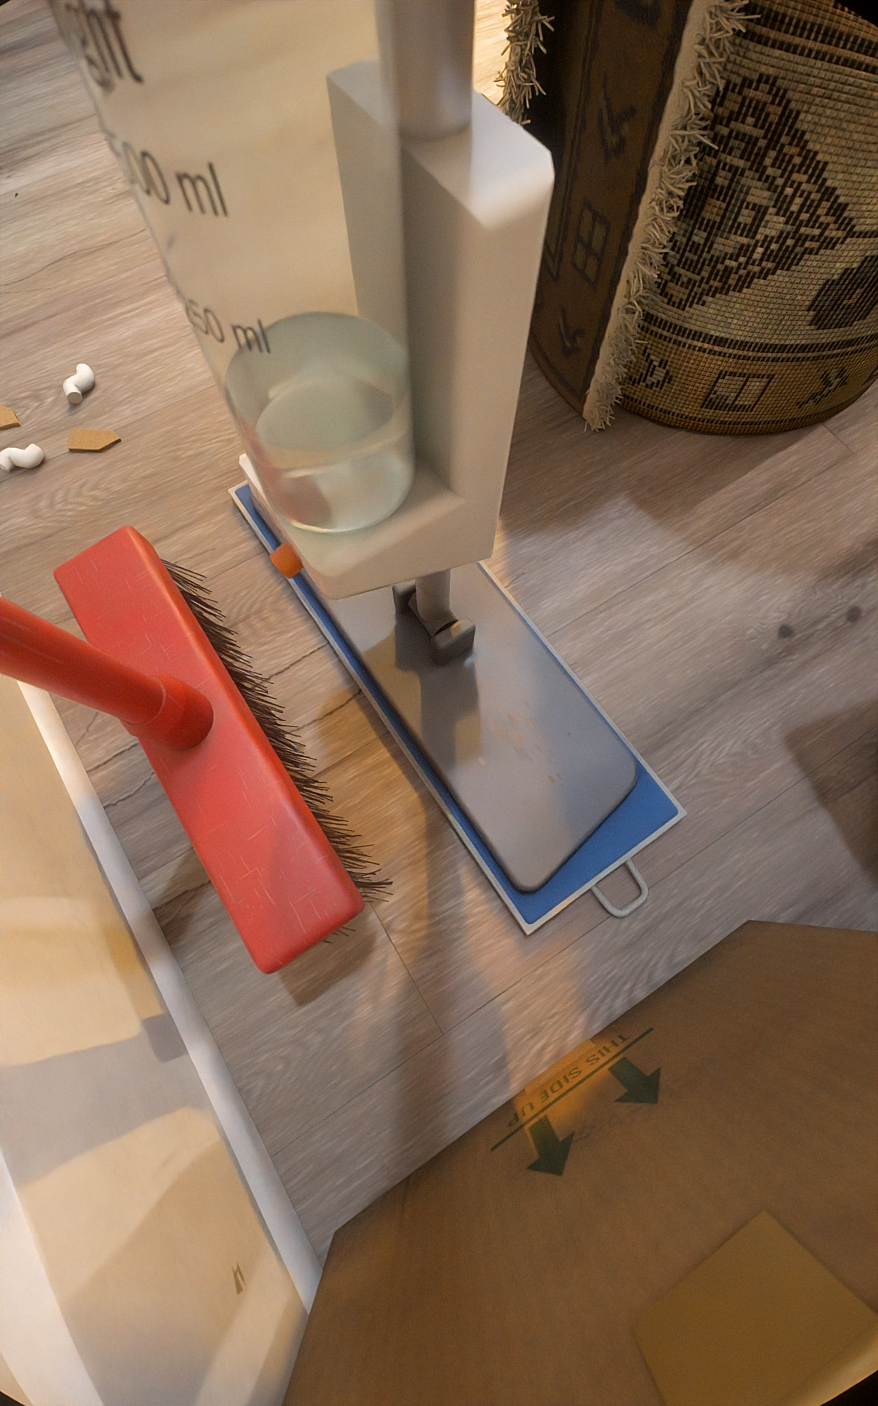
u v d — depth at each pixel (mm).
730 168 329
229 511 476
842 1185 153
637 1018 327
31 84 682
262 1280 276
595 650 431
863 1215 141
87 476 490
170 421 508
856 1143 162
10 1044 223
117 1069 269
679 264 385
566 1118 268
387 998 356
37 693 413
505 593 437
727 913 369
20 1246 186
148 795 399
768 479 480
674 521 468
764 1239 151
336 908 270
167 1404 192
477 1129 322
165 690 266
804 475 481
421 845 386
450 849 385
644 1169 204
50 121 655
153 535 469
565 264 427
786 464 485
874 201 324
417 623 413
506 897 365
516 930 368
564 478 483
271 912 272
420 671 401
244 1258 274
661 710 415
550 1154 248
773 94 295
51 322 550
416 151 136
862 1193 147
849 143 301
